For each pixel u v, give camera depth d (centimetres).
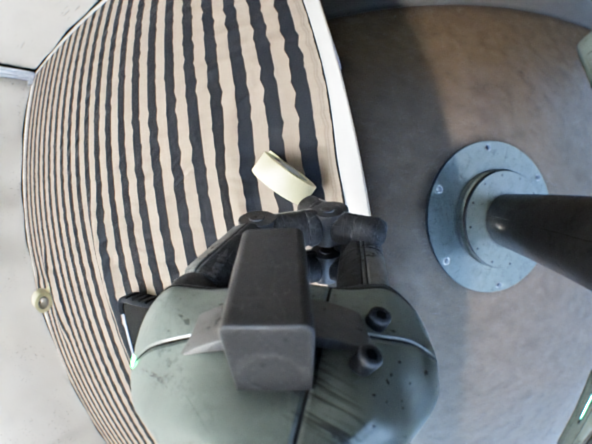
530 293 83.7
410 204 95.2
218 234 30.7
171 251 32.8
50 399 40.6
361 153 98.1
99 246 35.5
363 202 26.4
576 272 29.7
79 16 36.5
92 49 35.5
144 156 32.8
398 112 92.9
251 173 28.7
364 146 97.5
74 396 49.0
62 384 46.8
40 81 42.7
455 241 87.6
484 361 90.9
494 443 88.9
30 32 29.8
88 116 36.0
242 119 28.6
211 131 29.8
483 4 73.9
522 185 70.8
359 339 5.9
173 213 32.2
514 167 78.7
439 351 96.2
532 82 74.5
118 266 35.9
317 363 5.3
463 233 81.9
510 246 61.5
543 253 42.1
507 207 62.0
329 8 87.1
